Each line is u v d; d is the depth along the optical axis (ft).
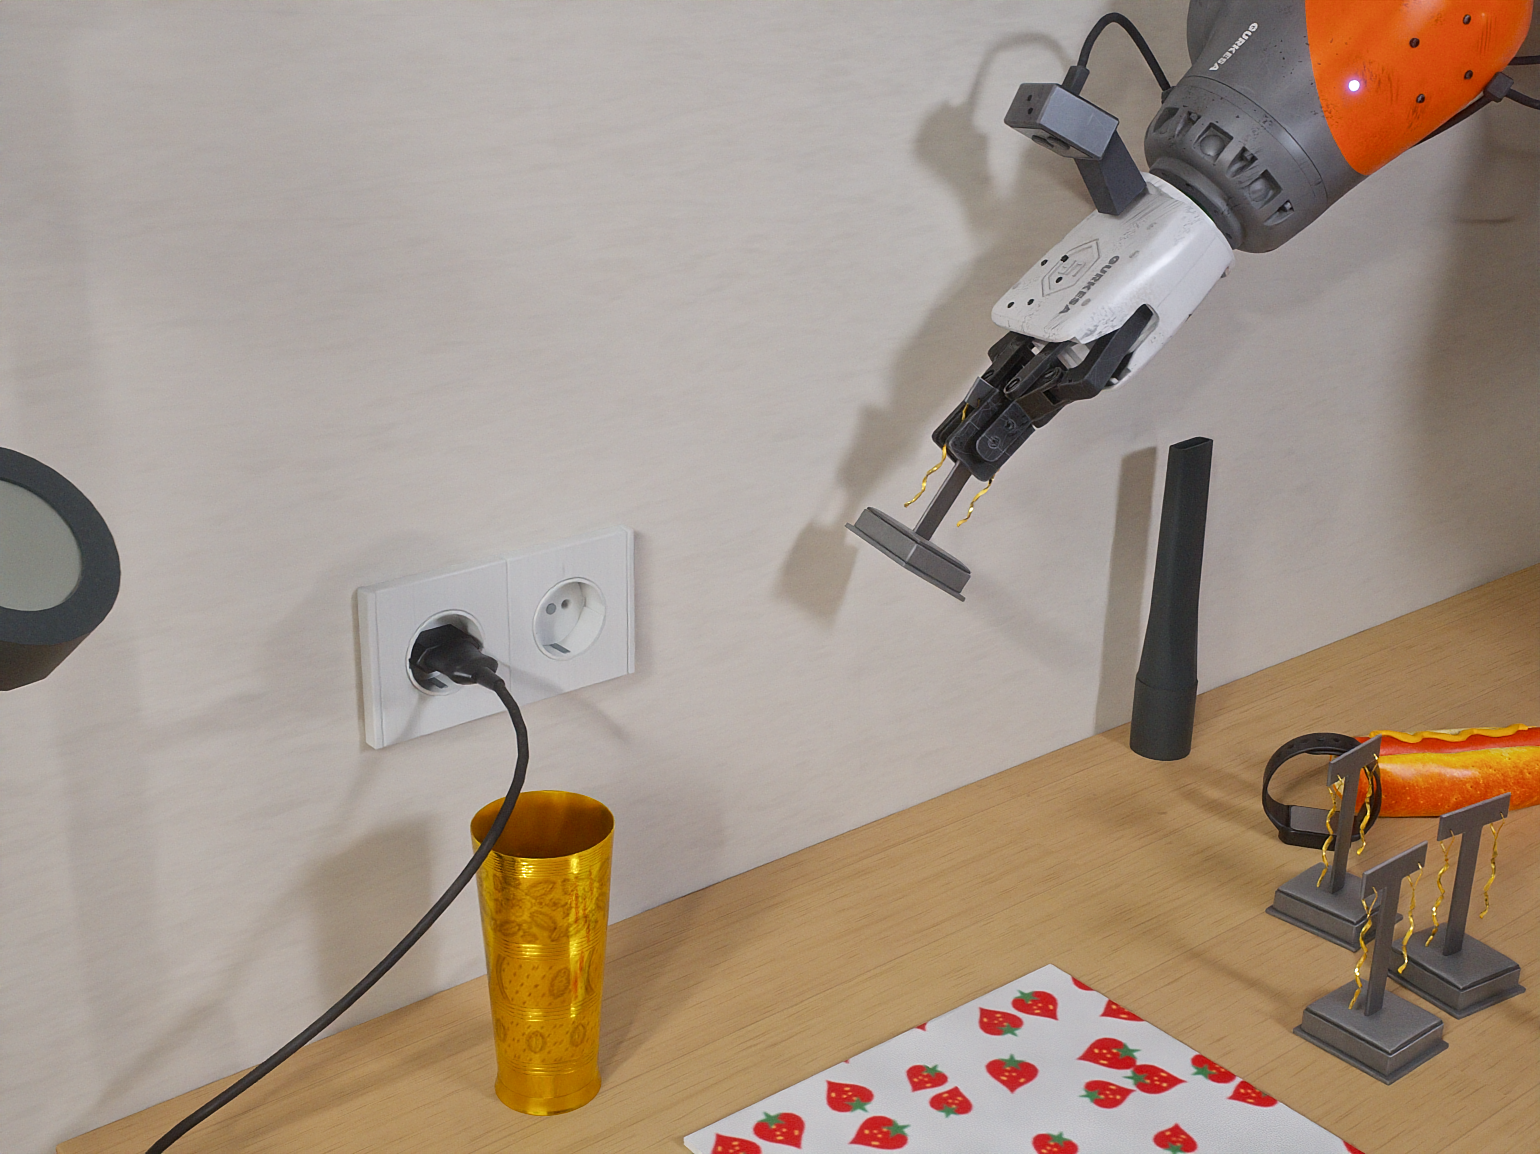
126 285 2.589
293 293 2.746
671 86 3.055
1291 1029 3.241
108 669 2.735
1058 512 3.981
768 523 3.466
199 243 2.637
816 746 3.720
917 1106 2.996
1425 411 4.771
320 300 2.776
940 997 3.302
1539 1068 3.160
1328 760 4.183
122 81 2.509
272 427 2.786
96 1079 2.919
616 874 3.481
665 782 3.491
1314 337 4.378
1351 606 4.820
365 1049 3.128
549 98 2.920
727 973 3.355
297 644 2.918
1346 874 3.610
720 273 3.228
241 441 2.762
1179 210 3.257
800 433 3.452
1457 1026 3.263
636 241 3.099
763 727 3.612
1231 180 3.267
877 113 3.347
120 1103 2.958
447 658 3.001
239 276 2.687
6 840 2.714
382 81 2.739
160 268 2.612
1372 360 4.556
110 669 2.737
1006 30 3.485
